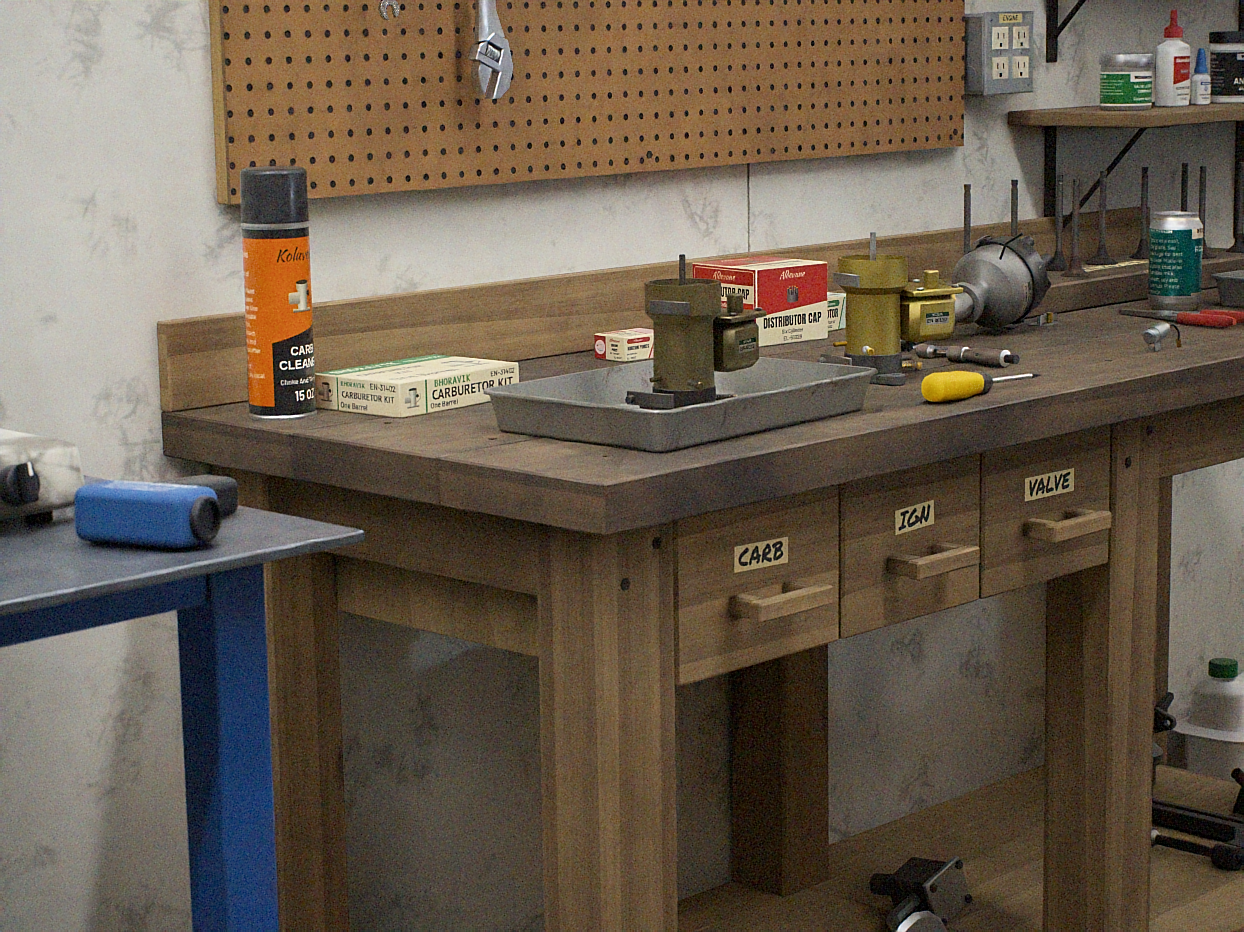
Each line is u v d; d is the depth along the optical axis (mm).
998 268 2969
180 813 2610
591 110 2882
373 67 2649
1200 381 2749
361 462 2325
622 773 2237
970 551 2499
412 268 2751
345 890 2650
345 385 2507
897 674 3447
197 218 2542
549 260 2896
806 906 3132
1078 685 2812
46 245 2421
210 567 1835
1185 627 3960
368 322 2691
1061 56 3558
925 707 3501
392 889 2831
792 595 2315
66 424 2460
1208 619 4007
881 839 3379
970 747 3587
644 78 2937
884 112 3254
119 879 2564
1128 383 2650
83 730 2513
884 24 3235
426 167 2716
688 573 2274
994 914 3094
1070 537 2621
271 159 2568
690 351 2381
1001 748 3642
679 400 2388
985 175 3463
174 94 2506
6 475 1920
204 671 1936
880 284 2613
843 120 3198
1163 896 3146
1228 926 3040
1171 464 2826
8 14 2364
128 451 2514
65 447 1974
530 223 2868
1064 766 2841
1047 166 3557
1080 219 3602
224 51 2513
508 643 2429
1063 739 2837
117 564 1826
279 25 2557
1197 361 2763
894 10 3246
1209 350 2849
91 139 2444
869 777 3429
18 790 2467
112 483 1902
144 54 2476
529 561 2296
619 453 2250
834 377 2492
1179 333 2873
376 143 2663
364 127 2650
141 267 2501
